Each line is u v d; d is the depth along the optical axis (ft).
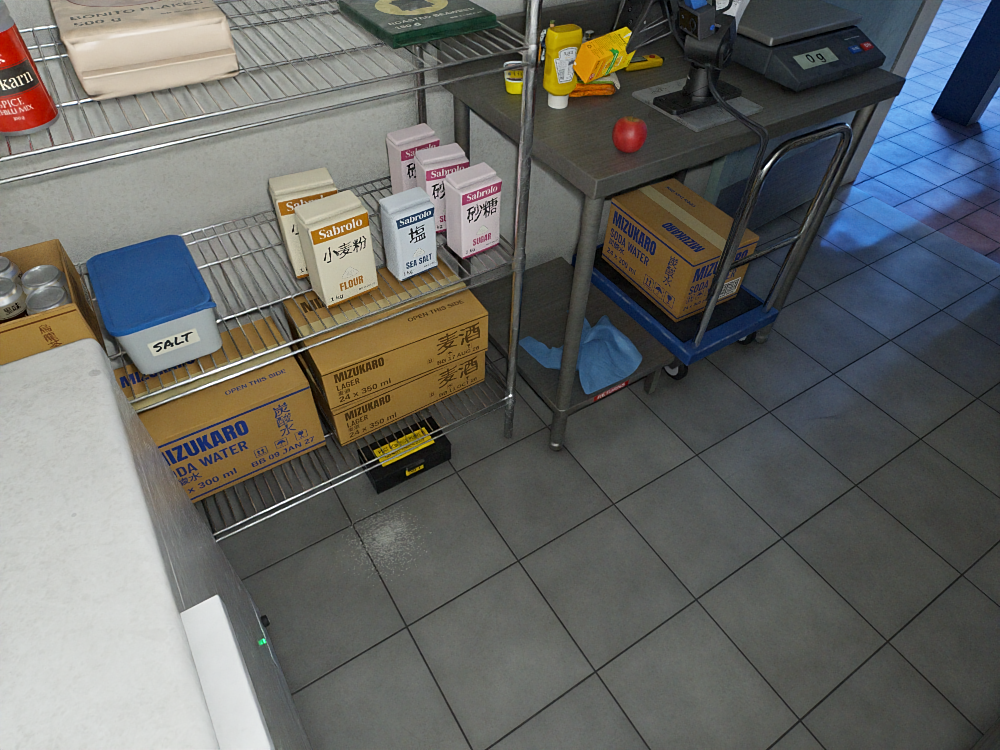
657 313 6.196
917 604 4.798
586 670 4.398
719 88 4.347
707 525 5.214
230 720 1.690
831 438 5.885
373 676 4.331
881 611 4.752
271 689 3.261
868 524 5.265
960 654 4.549
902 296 7.377
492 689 4.296
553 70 3.994
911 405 6.199
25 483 2.104
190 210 4.362
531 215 6.237
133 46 2.600
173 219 4.337
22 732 1.602
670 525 5.204
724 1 3.885
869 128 8.492
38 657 1.727
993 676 4.450
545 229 6.480
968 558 5.076
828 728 4.189
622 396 6.171
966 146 10.063
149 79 2.705
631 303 6.305
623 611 4.695
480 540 5.061
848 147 4.945
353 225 3.598
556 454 5.667
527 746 4.066
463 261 5.827
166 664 1.724
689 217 6.054
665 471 5.574
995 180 9.333
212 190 4.357
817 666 4.462
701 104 4.172
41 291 3.302
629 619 4.655
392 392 4.859
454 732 4.109
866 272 7.679
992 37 9.800
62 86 3.529
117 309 3.281
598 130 3.998
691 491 5.438
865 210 8.654
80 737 1.598
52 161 3.731
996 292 7.481
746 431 5.913
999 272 7.758
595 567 4.930
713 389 6.270
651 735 4.130
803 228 5.518
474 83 4.441
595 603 4.731
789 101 4.386
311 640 4.485
